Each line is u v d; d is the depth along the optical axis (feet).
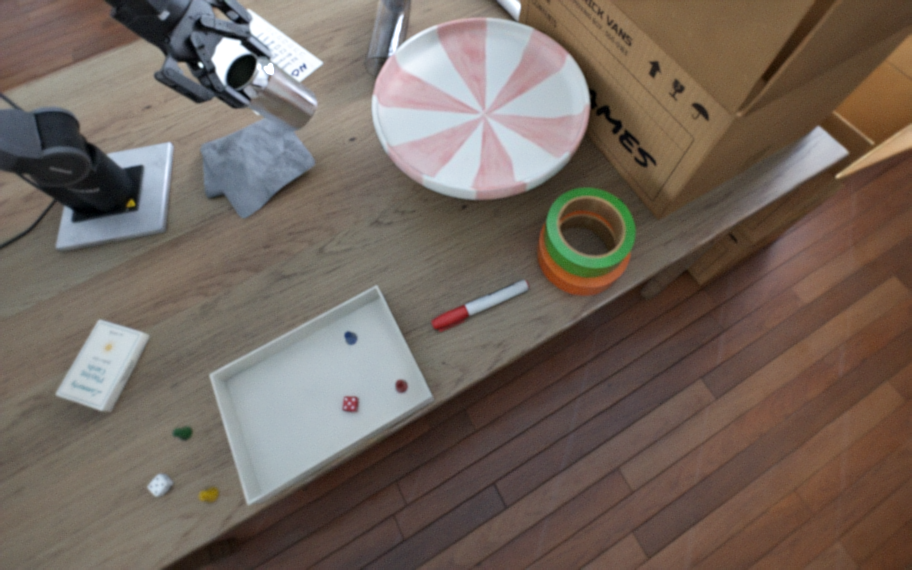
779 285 4.536
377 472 3.972
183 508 1.801
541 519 3.769
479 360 2.002
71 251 2.323
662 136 1.955
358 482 3.945
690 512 3.743
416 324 2.084
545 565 3.632
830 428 3.963
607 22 1.942
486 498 3.851
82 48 6.462
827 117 2.588
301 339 2.068
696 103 1.707
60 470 1.879
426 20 2.939
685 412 4.071
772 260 4.651
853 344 4.260
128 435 1.928
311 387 1.977
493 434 4.065
